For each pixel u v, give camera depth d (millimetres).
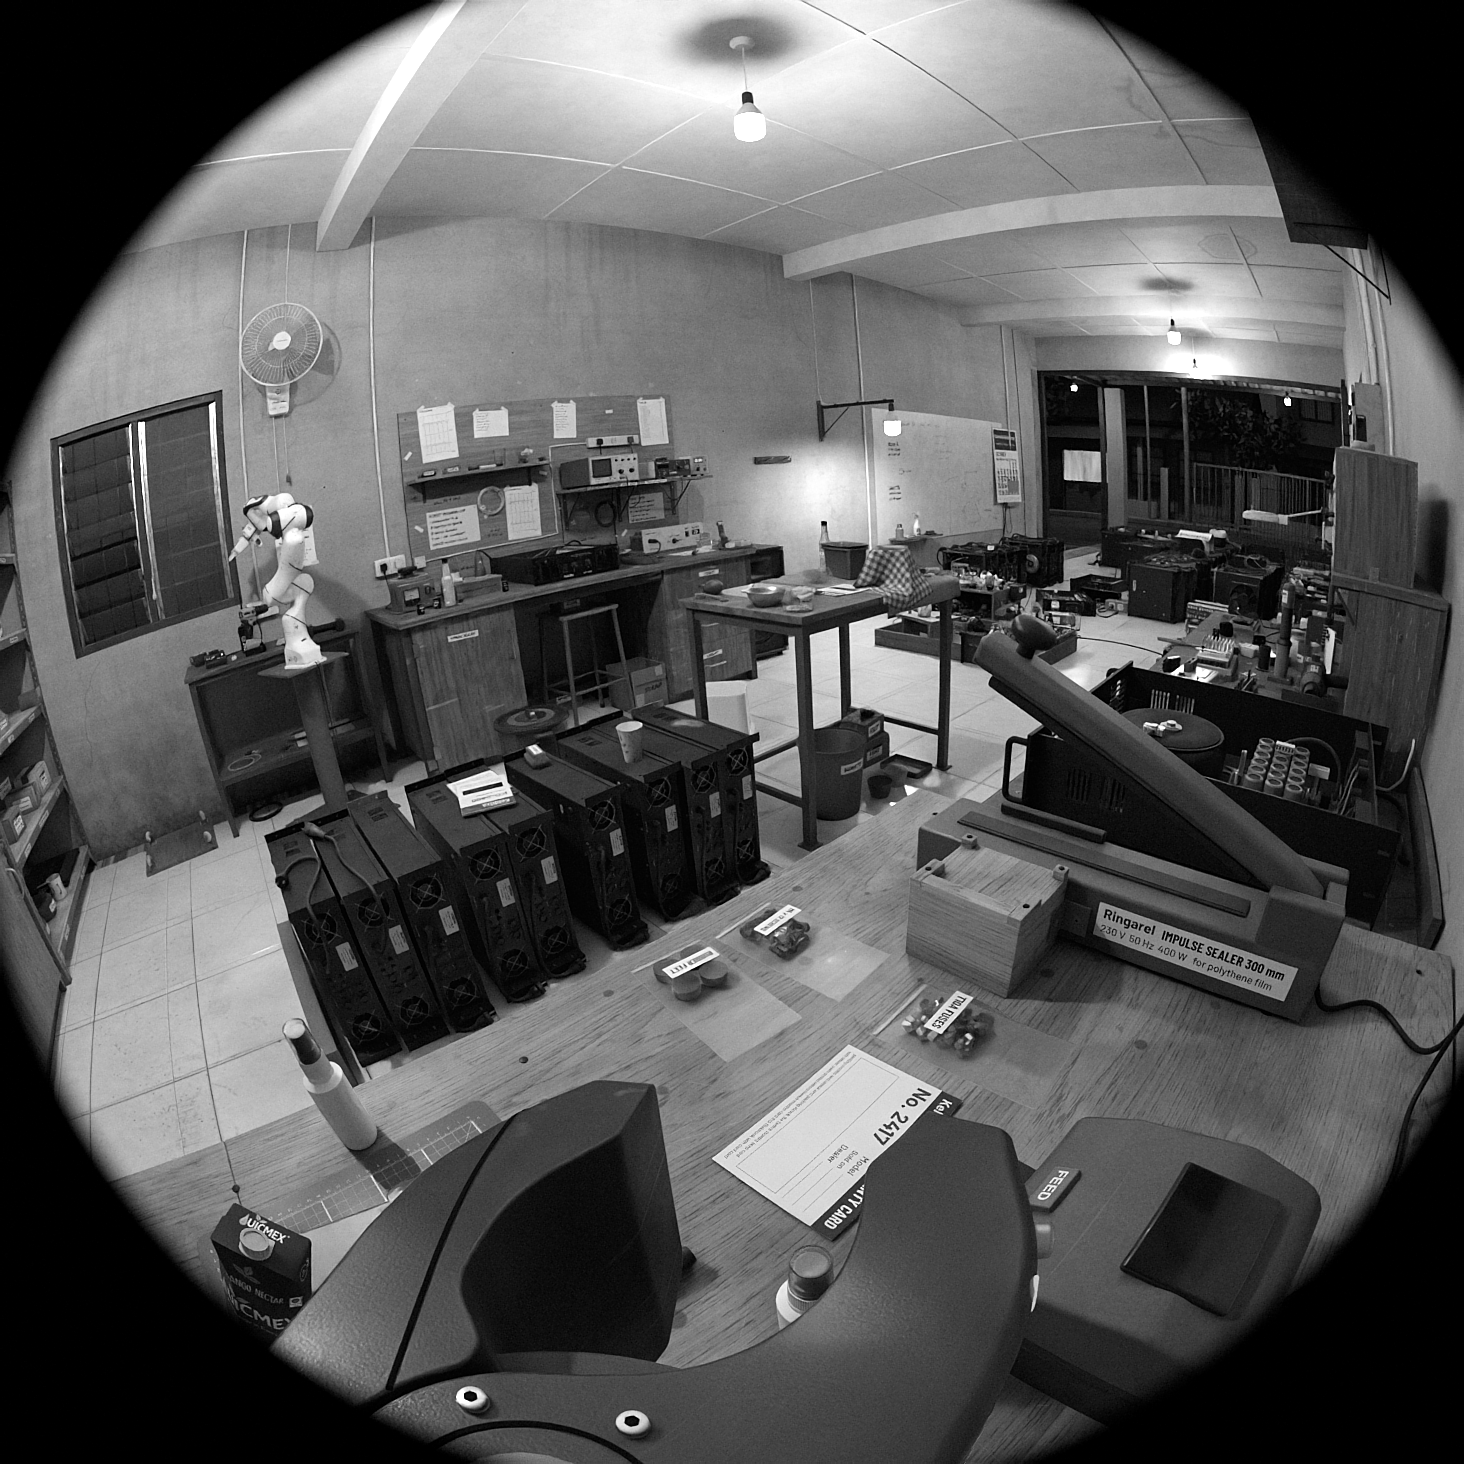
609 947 2019
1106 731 561
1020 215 3281
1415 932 568
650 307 4090
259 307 2447
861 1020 561
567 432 3939
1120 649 4733
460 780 2026
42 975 1304
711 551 4130
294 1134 412
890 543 6337
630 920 2086
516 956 1811
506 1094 489
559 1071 517
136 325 1972
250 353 2508
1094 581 6891
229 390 2495
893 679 4321
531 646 4151
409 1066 509
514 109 1971
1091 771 909
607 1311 93
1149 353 6637
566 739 2329
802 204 3576
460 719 3191
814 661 4809
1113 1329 178
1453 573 735
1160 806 543
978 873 621
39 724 2087
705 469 4259
